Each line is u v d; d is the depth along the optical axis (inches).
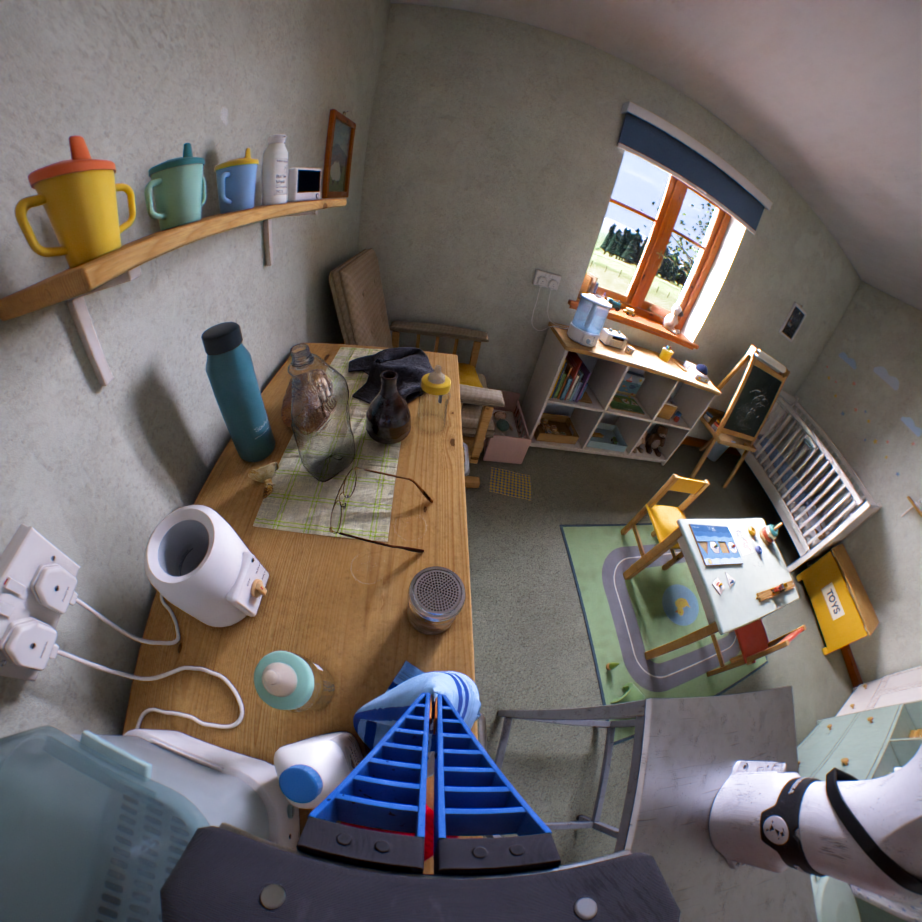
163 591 9.24
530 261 56.69
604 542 62.59
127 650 9.50
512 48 21.73
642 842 6.62
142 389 12.10
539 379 72.15
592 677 42.78
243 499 18.68
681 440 78.28
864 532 44.67
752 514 78.95
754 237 42.77
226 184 10.13
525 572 55.42
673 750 10.57
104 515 9.57
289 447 22.59
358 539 18.61
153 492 13.95
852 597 37.84
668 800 8.28
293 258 28.27
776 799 4.69
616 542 63.05
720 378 76.76
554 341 64.03
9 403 3.56
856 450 50.44
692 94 21.12
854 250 28.78
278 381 28.24
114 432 10.23
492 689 40.30
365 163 39.89
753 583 36.47
